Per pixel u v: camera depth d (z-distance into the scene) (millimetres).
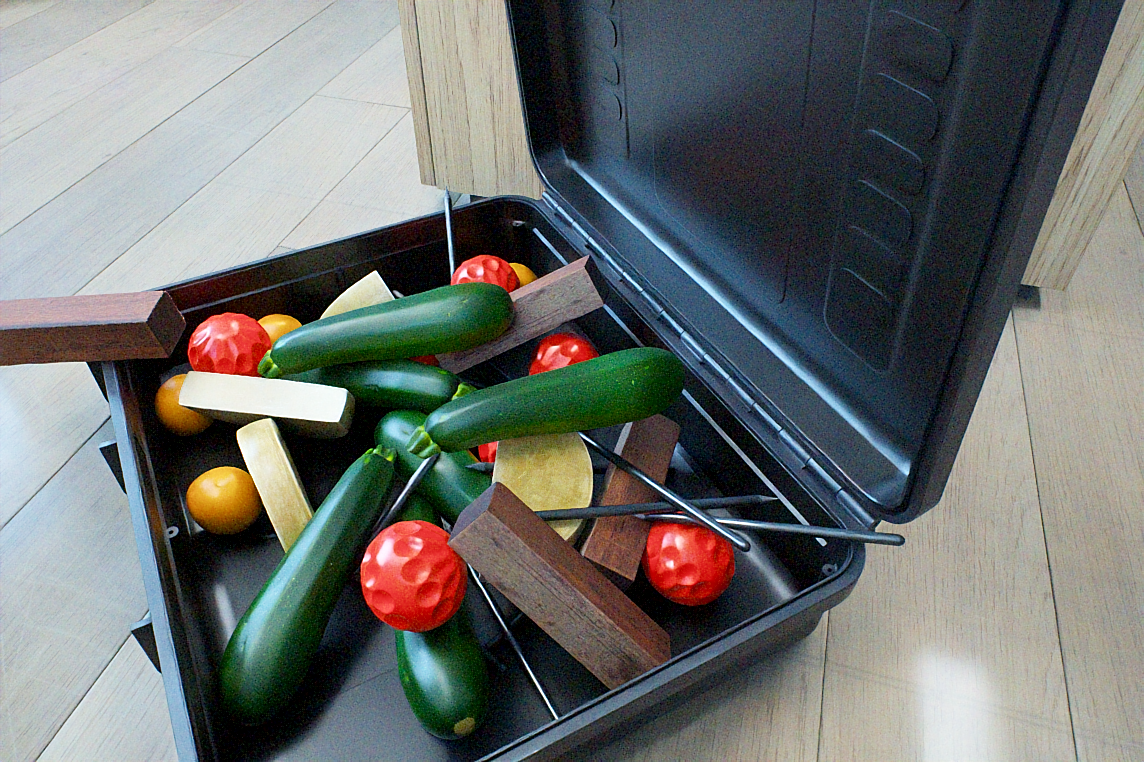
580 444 584
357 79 1221
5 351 633
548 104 764
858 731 519
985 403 731
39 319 619
